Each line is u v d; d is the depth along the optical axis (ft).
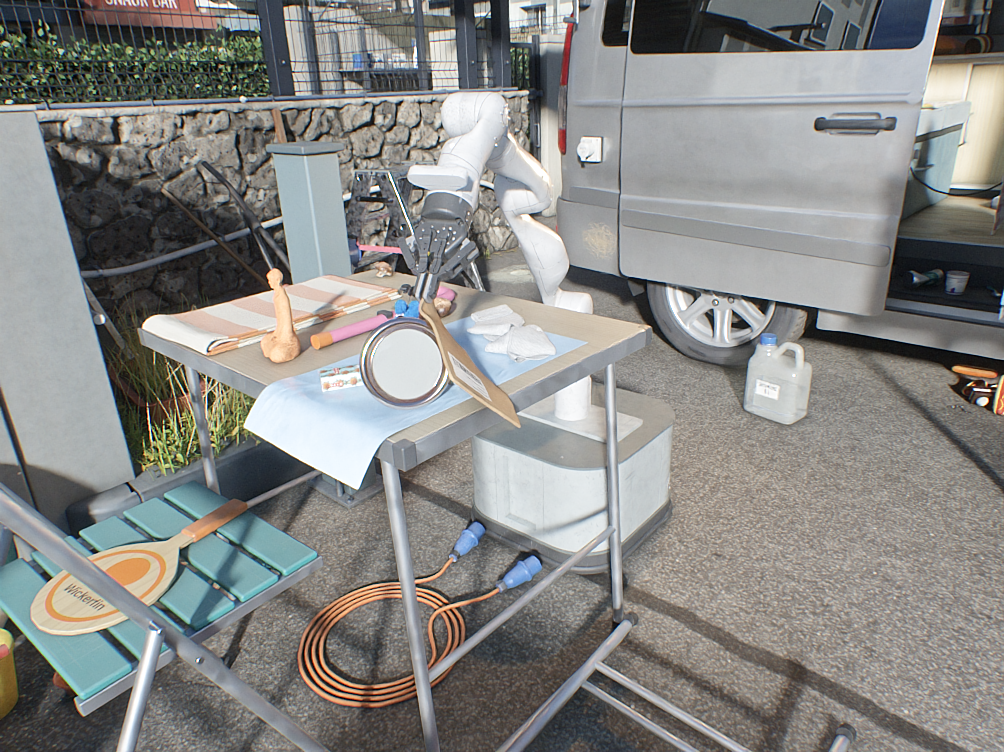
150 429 6.558
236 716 4.499
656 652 4.870
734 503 6.537
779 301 8.699
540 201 4.513
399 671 4.791
